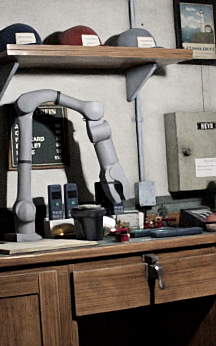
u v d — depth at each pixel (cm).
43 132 289.1
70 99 273.4
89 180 299.3
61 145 292.4
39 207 288.6
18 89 286.3
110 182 273.5
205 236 262.6
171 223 314.6
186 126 311.3
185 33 321.0
